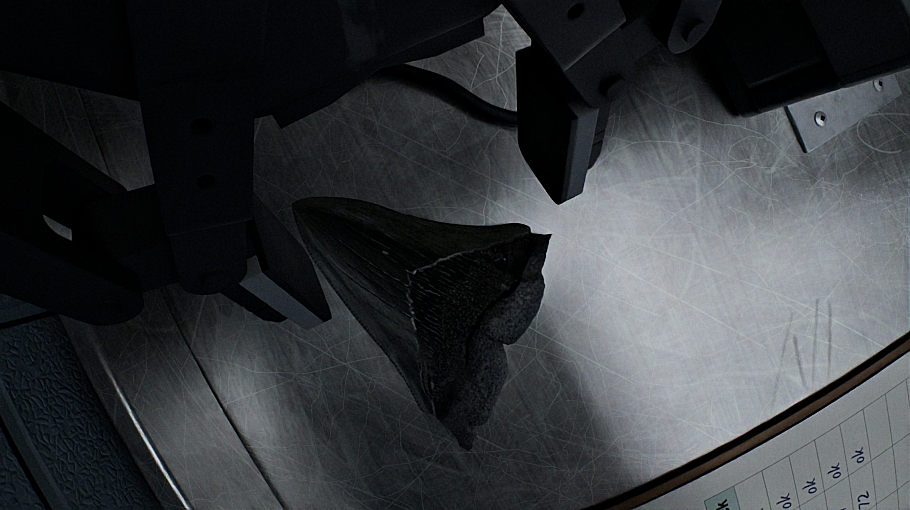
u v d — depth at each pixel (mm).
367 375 228
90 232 75
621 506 225
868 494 222
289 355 228
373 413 229
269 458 231
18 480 122
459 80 222
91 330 170
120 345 182
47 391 152
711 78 219
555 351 226
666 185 222
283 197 225
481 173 223
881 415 220
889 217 221
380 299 215
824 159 220
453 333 203
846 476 222
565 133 101
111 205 78
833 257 222
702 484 223
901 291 222
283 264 101
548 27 62
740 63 193
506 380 227
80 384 169
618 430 228
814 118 216
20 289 60
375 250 212
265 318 113
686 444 227
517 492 230
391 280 211
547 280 225
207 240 73
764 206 222
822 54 146
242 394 230
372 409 229
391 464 230
